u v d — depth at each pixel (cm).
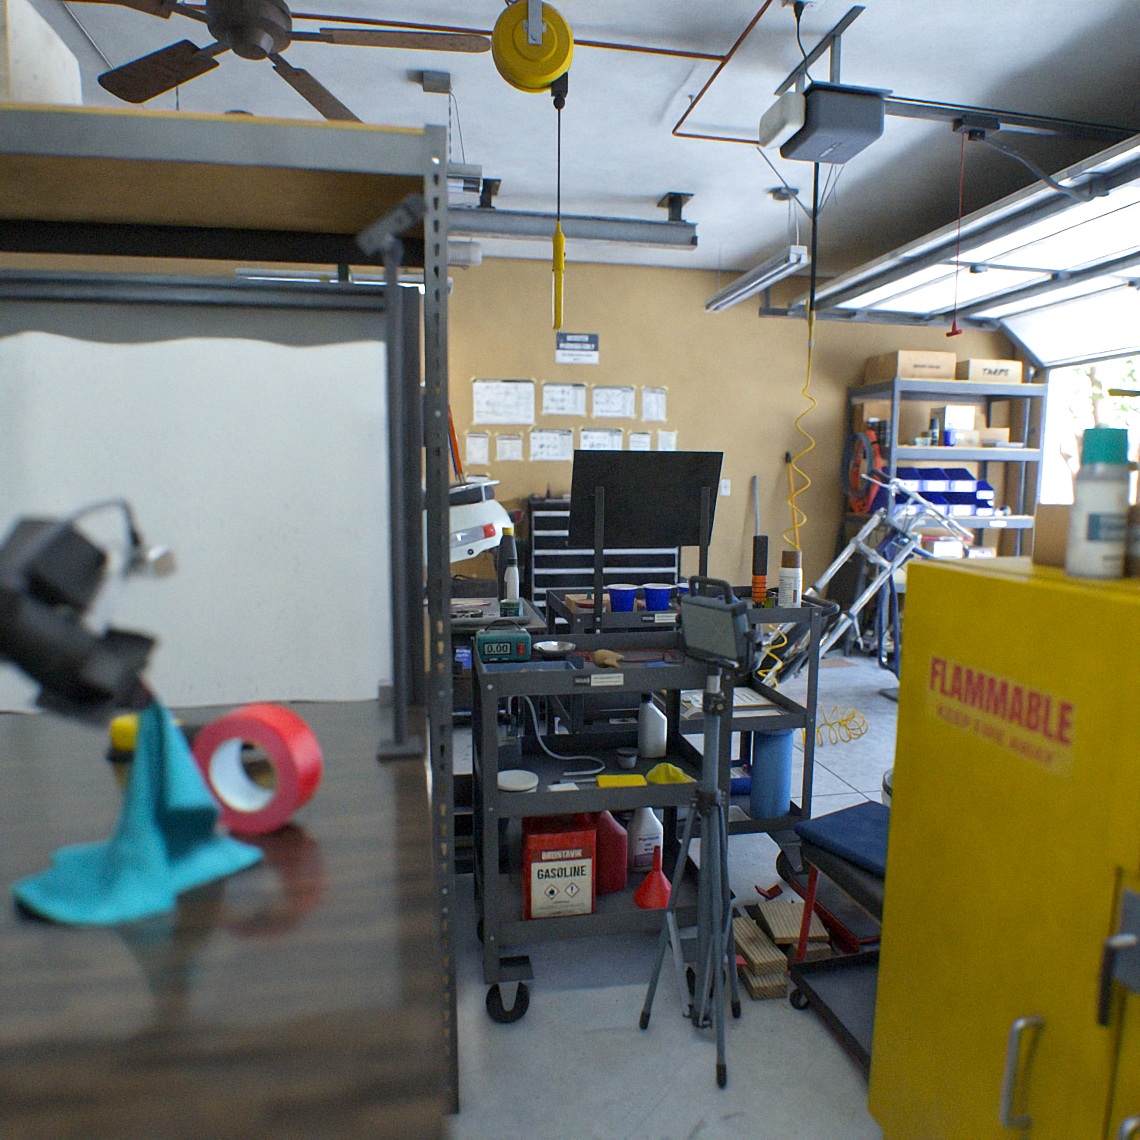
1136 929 84.9
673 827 217.6
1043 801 98.9
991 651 108.1
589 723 228.3
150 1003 55.7
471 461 541.5
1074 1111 92.7
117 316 122.5
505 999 176.5
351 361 128.9
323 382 129.0
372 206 164.0
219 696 131.2
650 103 309.1
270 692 133.6
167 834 78.8
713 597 271.9
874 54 269.3
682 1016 181.0
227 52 270.2
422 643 131.7
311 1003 56.2
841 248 500.4
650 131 334.6
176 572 127.5
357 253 185.8
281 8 197.7
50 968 59.4
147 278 117.0
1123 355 507.8
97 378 123.0
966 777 113.5
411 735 116.6
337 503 131.2
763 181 389.6
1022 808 102.5
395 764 104.6
